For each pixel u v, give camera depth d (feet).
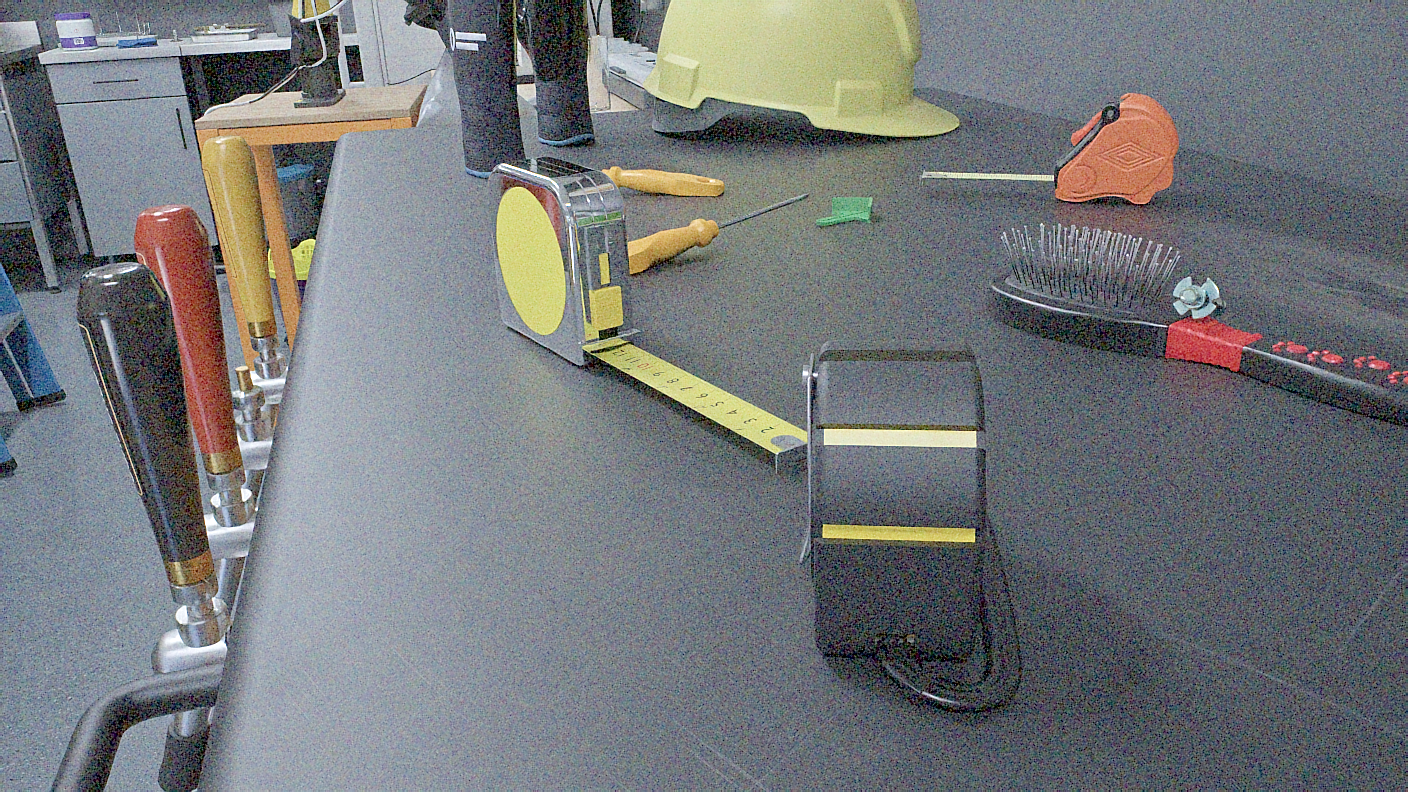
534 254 1.540
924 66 4.872
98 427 10.207
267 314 2.795
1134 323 1.471
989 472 1.182
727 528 1.092
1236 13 3.043
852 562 0.825
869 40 3.025
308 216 15.642
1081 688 0.842
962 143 2.999
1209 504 1.098
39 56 13.758
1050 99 3.967
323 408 1.423
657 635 0.928
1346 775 0.746
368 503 1.172
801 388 1.422
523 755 0.797
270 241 7.995
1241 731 0.790
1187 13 3.229
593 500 1.158
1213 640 0.891
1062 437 1.255
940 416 0.813
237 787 0.779
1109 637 0.900
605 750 0.798
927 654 0.863
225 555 2.126
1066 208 2.266
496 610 0.973
